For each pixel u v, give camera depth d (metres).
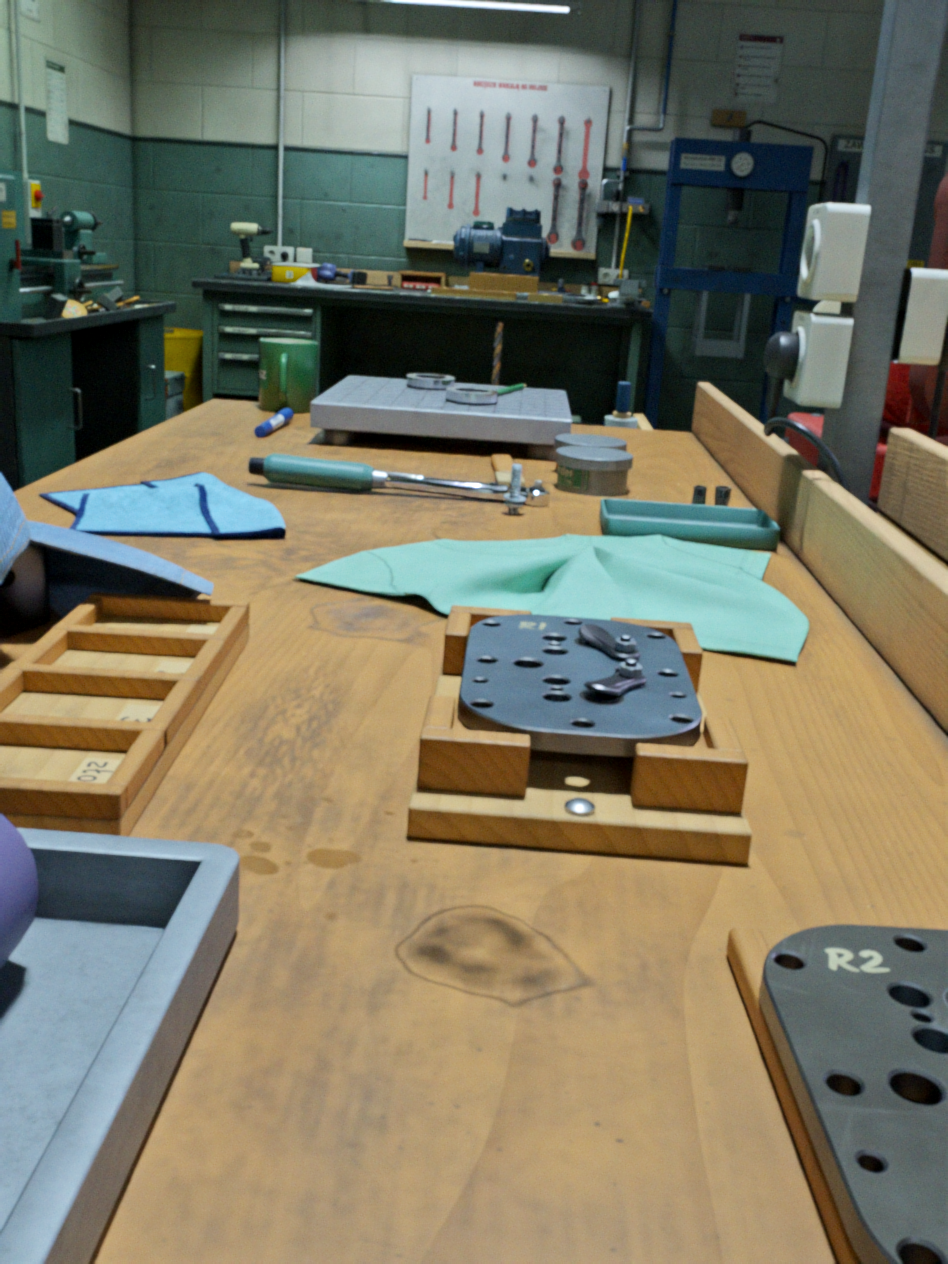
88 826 0.473
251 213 6.172
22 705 0.578
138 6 5.911
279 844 0.488
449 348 6.326
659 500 1.226
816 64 5.851
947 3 0.929
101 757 0.527
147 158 6.116
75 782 0.475
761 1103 0.356
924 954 0.399
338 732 0.602
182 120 6.056
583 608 0.782
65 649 0.651
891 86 0.947
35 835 0.420
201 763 0.557
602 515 1.067
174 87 6.012
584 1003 0.398
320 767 0.561
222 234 6.209
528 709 0.534
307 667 0.689
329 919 0.437
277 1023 0.378
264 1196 0.310
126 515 0.994
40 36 4.911
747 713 0.663
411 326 6.302
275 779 0.545
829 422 1.039
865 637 0.815
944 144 5.914
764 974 0.382
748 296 5.792
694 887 0.476
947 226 1.121
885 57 0.950
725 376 6.305
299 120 6.031
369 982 0.402
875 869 0.500
